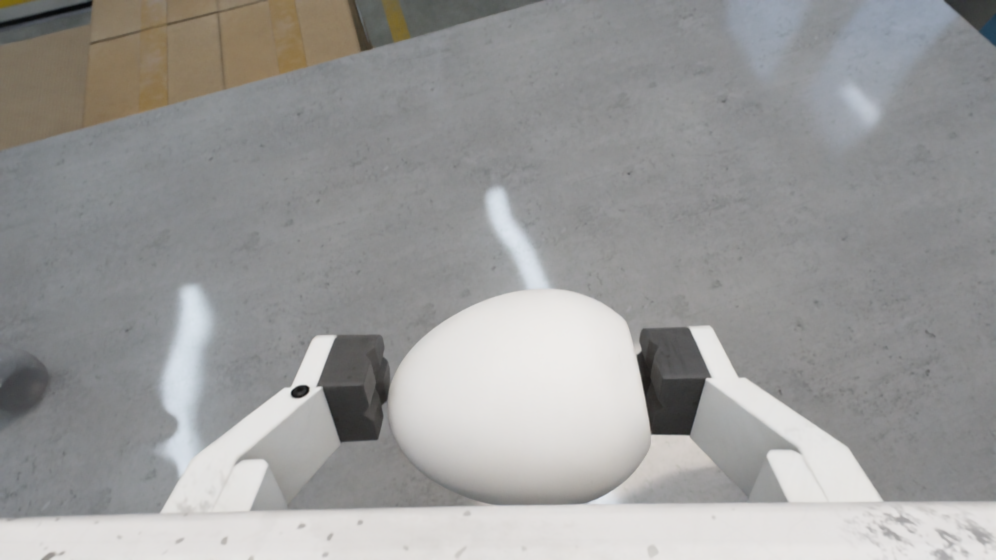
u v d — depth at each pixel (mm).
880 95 548
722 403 98
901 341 432
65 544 69
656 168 527
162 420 447
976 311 439
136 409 453
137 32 971
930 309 443
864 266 464
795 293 457
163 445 437
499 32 634
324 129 583
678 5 632
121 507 418
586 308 107
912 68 561
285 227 528
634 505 72
